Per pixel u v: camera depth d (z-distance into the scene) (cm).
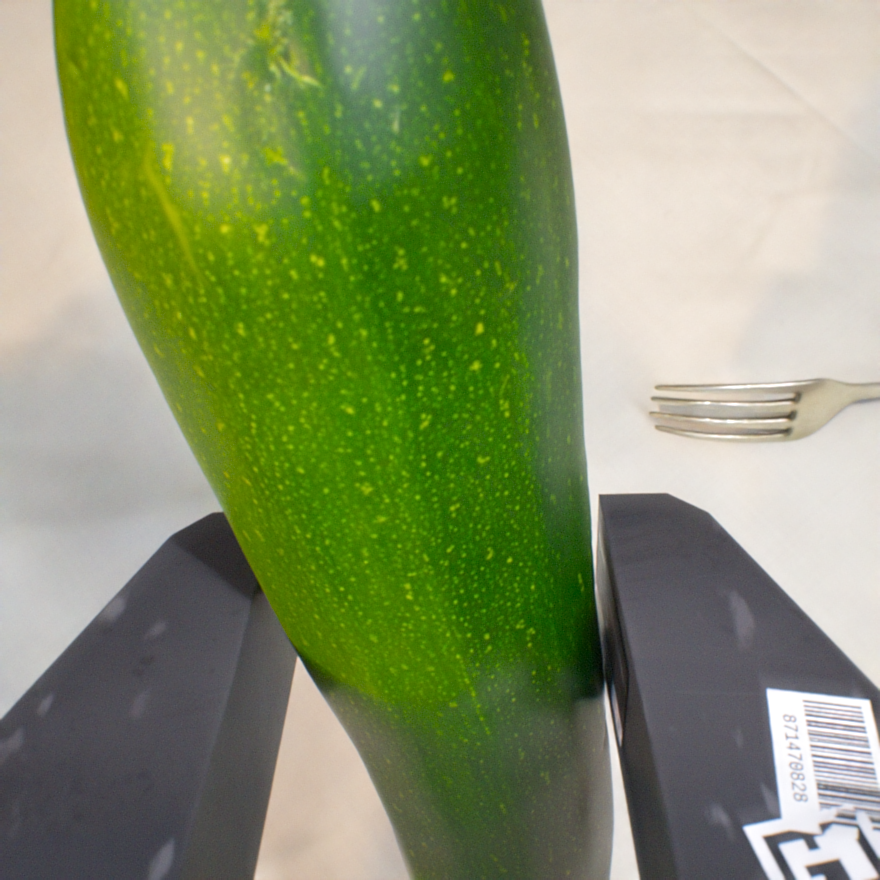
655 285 34.1
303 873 27.9
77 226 36.3
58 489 32.6
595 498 31.4
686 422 32.2
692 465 31.7
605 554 12.8
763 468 31.5
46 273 35.6
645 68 37.5
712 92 36.9
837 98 36.5
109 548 31.7
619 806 28.1
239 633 11.4
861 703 9.9
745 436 31.5
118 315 34.8
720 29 37.9
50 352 34.4
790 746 9.5
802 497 31.1
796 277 33.9
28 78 39.0
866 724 9.7
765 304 33.6
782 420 30.8
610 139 36.4
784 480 31.3
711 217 34.9
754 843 8.6
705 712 10.0
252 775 11.4
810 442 31.7
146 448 32.9
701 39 37.8
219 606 11.8
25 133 38.0
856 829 8.7
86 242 36.0
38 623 31.0
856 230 34.4
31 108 38.4
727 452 31.7
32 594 31.3
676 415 31.4
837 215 34.7
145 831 9.2
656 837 9.6
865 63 37.0
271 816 28.5
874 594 29.9
